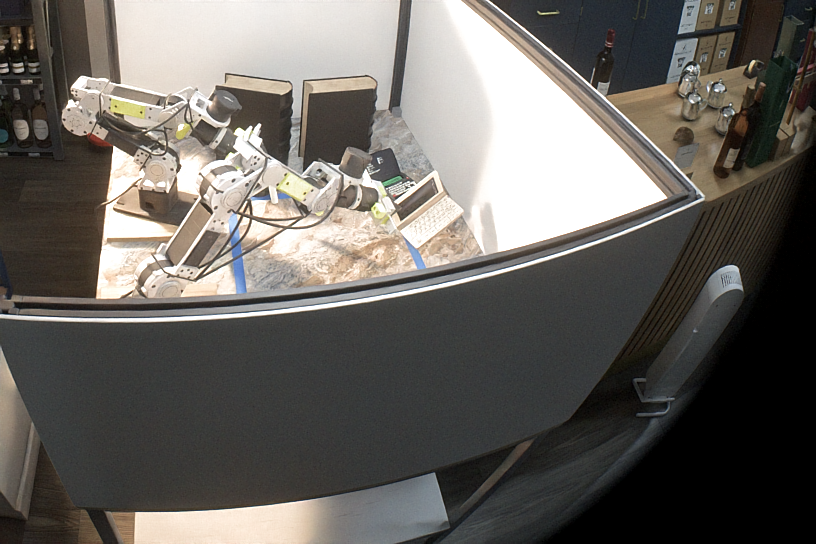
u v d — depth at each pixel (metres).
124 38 1.881
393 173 1.615
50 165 3.289
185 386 0.590
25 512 1.299
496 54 1.260
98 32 3.507
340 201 1.225
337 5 1.843
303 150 1.741
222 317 0.547
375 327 0.559
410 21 1.825
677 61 3.092
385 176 1.606
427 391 0.618
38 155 3.319
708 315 1.025
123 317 0.555
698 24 3.011
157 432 0.631
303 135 1.728
